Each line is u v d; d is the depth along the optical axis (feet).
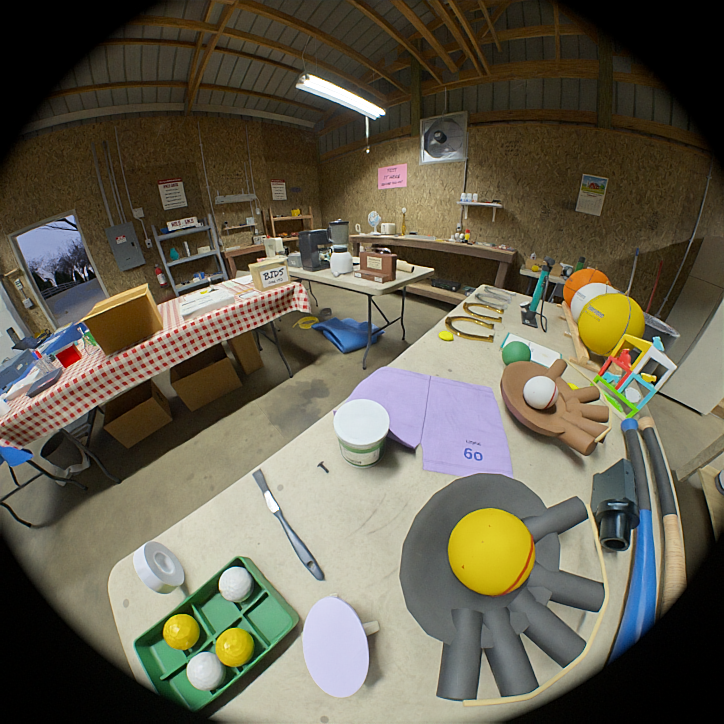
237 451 3.358
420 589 0.444
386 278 3.813
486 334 2.149
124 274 6.463
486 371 1.623
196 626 0.304
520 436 1.074
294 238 11.527
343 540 0.708
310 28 2.468
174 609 0.321
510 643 0.225
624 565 0.329
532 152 4.701
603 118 2.482
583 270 2.210
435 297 8.389
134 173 4.987
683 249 2.481
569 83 2.547
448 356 1.826
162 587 0.350
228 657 0.226
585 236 4.907
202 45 2.602
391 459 1.046
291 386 4.891
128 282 6.727
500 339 2.053
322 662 0.253
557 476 0.813
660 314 3.764
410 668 0.278
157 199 6.275
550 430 0.883
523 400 1.230
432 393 1.441
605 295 1.375
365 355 5.162
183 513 2.257
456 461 0.993
